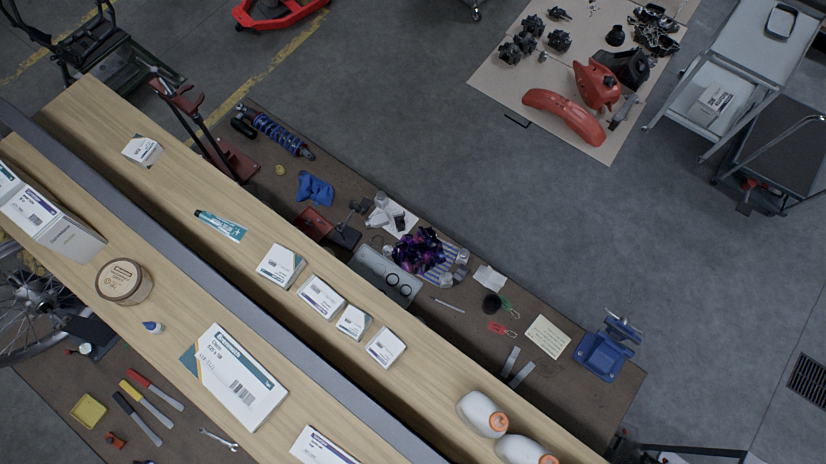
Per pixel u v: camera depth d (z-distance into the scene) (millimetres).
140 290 1241
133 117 1501
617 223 3065
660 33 3562
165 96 1701
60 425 2595
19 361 1729
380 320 1268
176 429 1809
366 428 1169
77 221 1239
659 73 3511
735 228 3057
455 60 3548
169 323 1261
